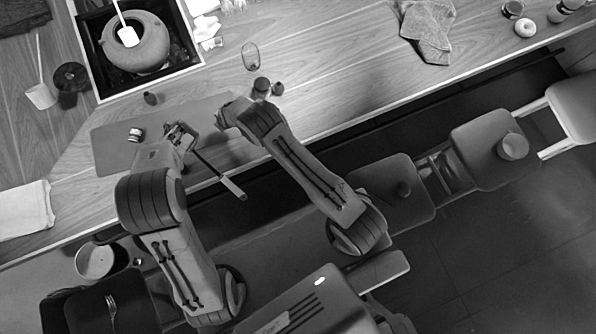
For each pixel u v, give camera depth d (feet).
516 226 7.178
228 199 7.278
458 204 7.289
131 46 4.367
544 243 7.091
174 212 1.654
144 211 1.608
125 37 4.276
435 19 4.748
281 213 7.210
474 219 7.209
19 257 3.960
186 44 4.686
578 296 6.827
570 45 7.521
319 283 1.333
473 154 5.258
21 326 6.605
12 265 3.988
